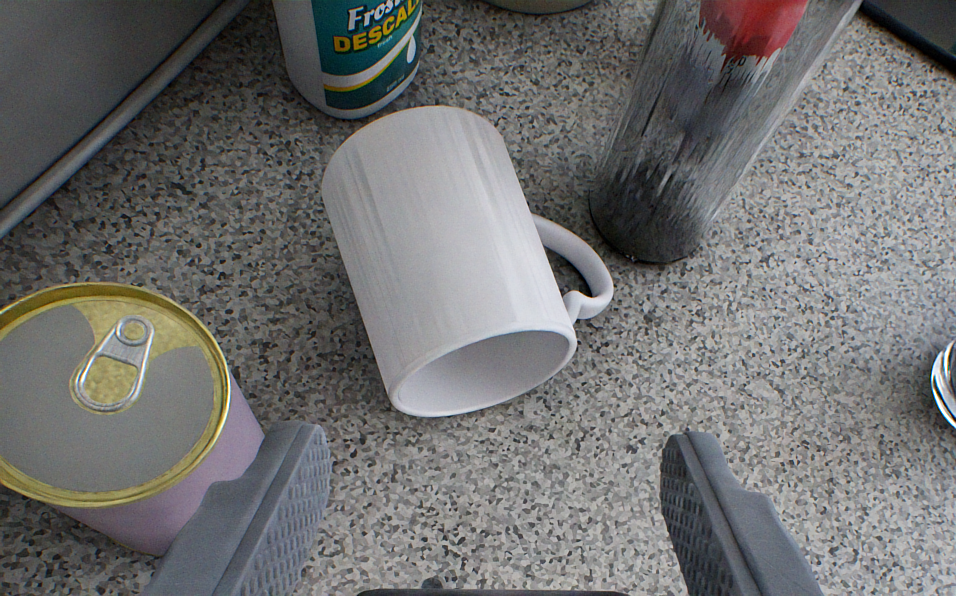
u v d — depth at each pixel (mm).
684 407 378
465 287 282
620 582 350
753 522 156
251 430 286
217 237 356
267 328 350
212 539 141
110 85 350
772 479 377
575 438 364
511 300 285
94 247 345
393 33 350
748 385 387
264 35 386
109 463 238
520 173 394
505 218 298
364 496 339
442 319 281
